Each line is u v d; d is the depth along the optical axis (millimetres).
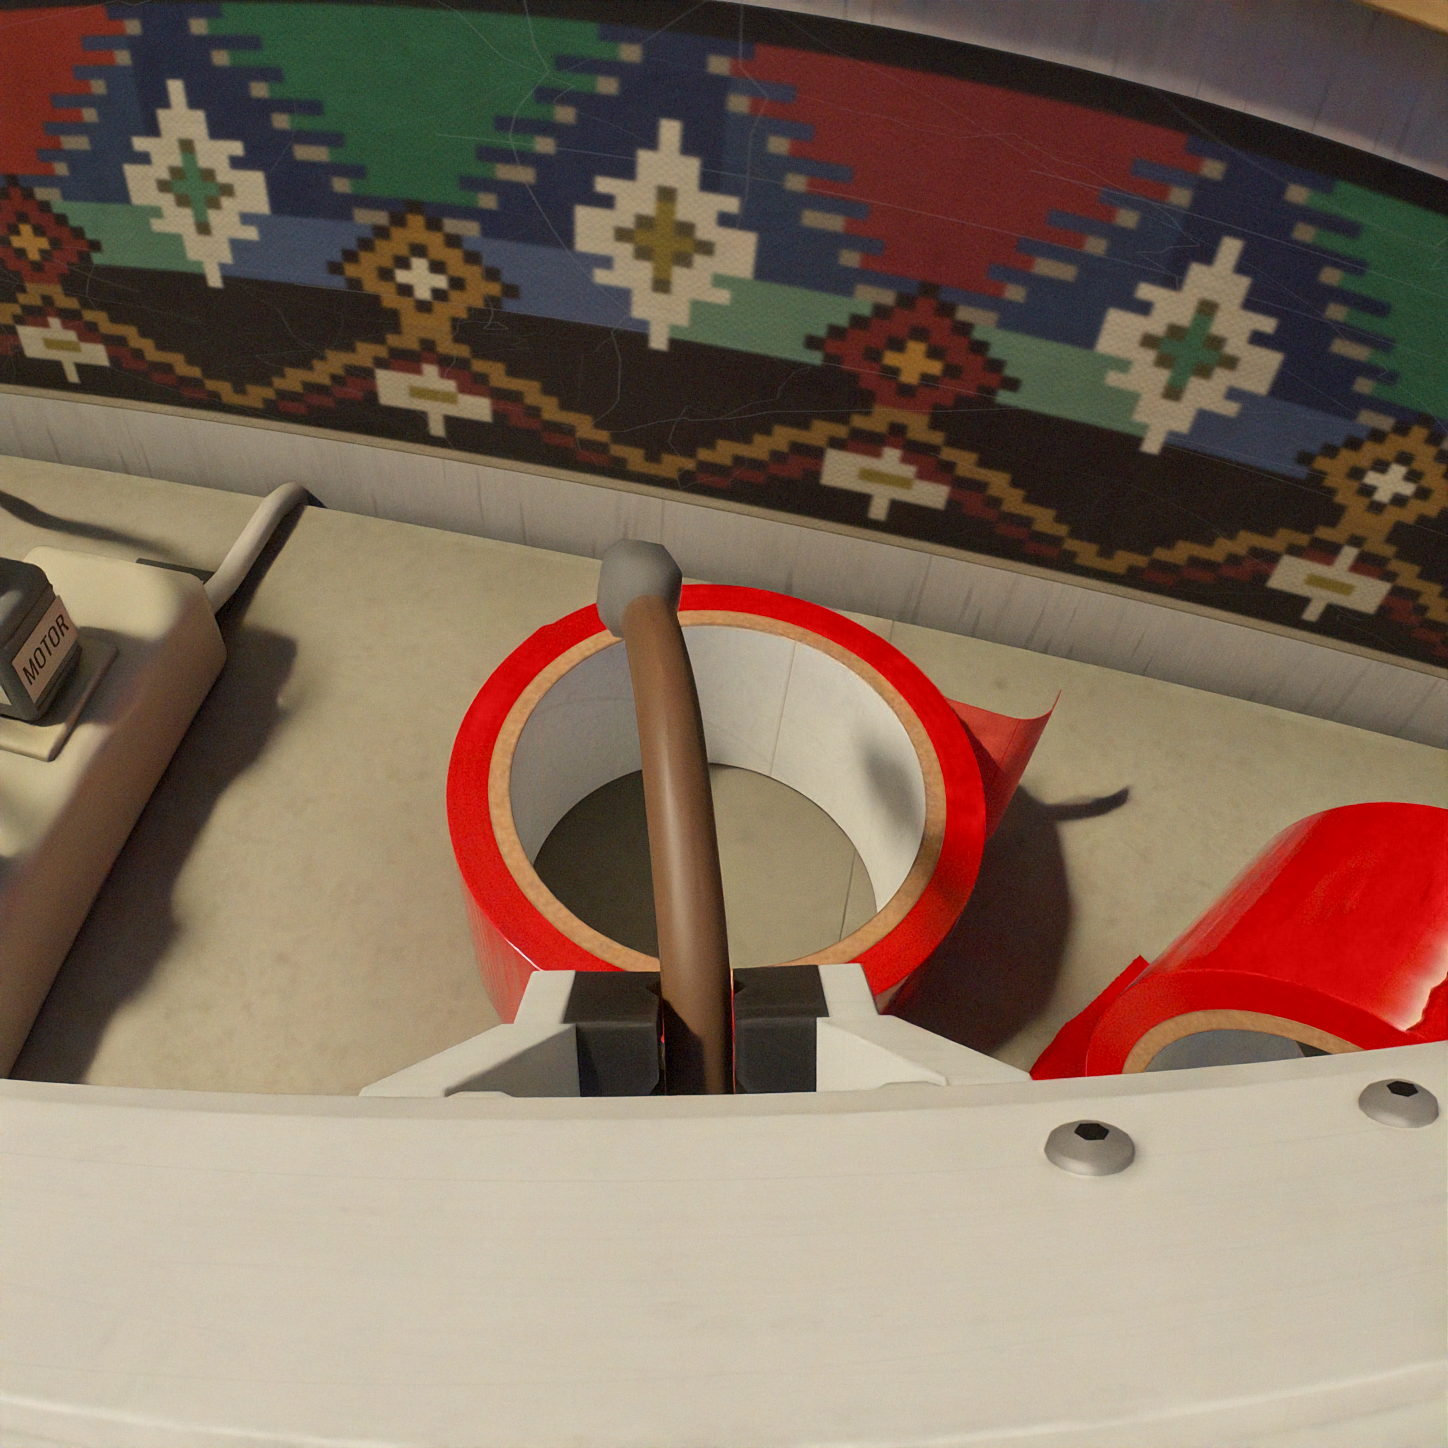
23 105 240
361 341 283
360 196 250
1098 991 253
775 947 255
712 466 294
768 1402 53
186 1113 81
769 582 322
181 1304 60
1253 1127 75
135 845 257
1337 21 175
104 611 256
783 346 262
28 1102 81
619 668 245
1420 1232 61
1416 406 233
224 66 227
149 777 258
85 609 256
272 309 280
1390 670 294
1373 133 190
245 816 264
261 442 318
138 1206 69
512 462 306
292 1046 233
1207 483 264
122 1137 77
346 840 262
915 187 224
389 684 289
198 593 265
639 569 161
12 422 329
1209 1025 176
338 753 276
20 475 327
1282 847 195
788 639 242
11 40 225
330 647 295
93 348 300
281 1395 53
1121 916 265
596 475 304
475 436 301
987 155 215
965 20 195
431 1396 54
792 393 271
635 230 245
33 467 329
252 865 256
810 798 277
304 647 294
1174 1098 80
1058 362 249
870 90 210
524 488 313
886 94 210
